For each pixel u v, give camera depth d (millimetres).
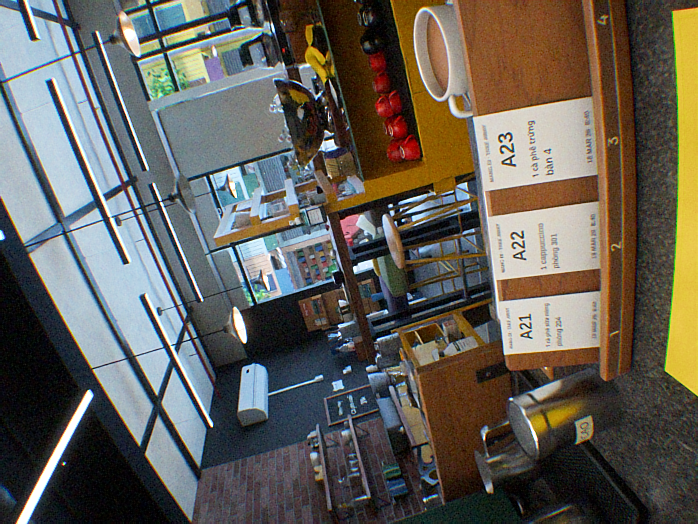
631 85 265
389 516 3312
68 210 3266
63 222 3097
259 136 4986
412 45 1585
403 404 3885
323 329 5974
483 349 660
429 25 445
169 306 4898
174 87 4664
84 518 2338
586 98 287
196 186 5065
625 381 374
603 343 345
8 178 2582
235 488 3941
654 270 302
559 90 292
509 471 567
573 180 317
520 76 294
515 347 390
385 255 2980
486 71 297
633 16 245
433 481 2792
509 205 336
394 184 1769
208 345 5863
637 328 339
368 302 6020
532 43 282
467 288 3108
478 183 589
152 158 4894
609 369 351
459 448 719
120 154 4613
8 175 2588
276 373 5517
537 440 383
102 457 2589
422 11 416
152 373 3943
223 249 5426
